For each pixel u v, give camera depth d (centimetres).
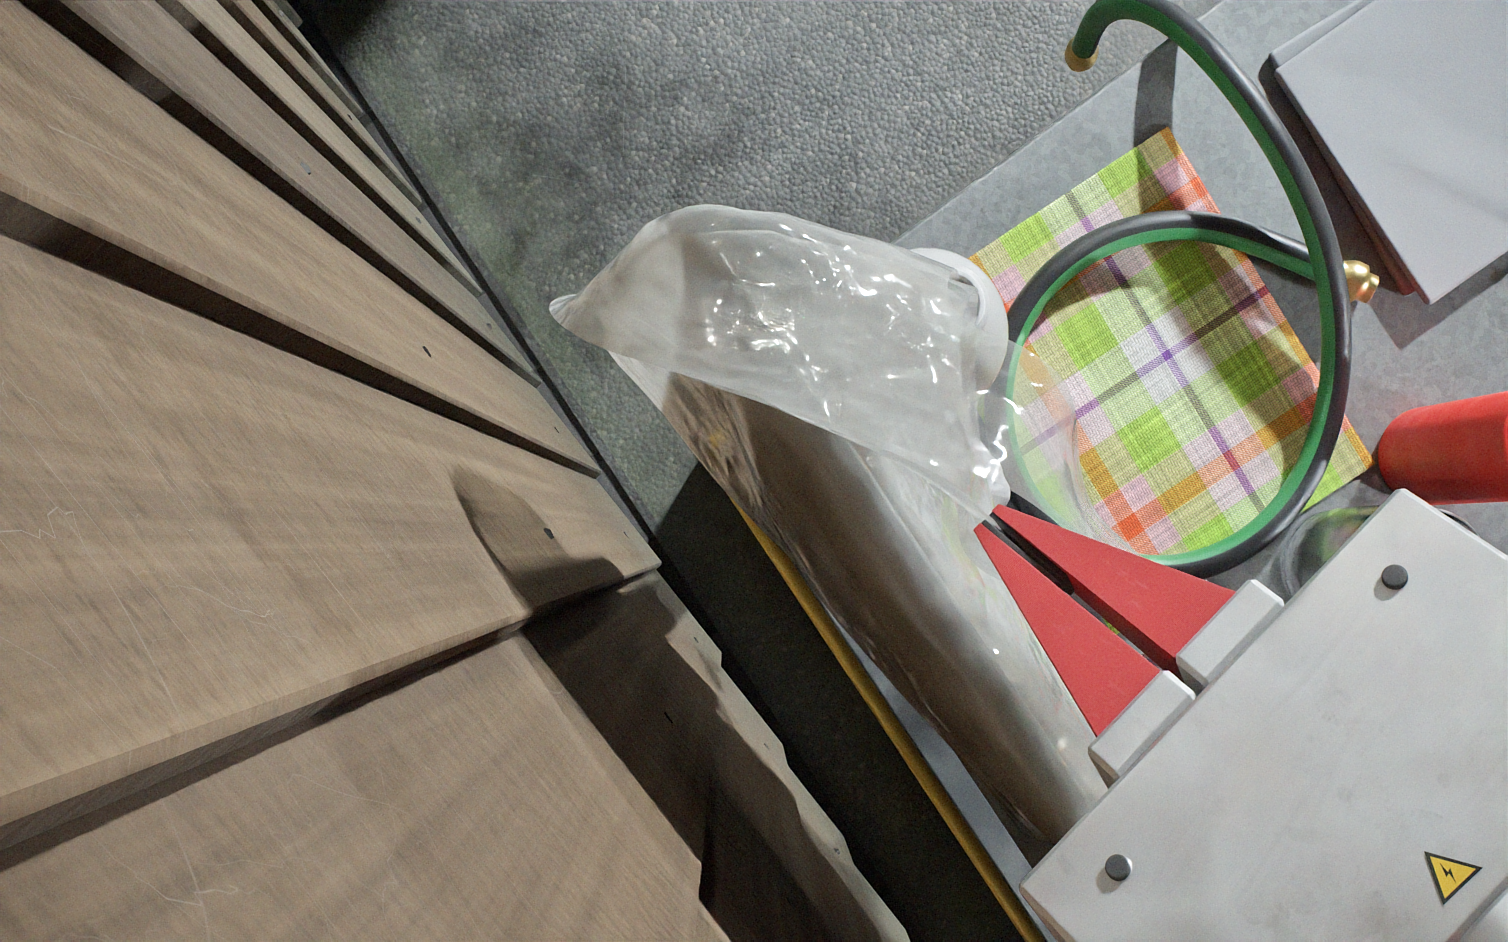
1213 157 98.4
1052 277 96.3
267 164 67.7
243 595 28.0
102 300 33.9
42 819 17.6
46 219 31.9
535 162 181.3
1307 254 96.2
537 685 53.8
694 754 79.8
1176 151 98.3
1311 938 37.4
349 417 51.8
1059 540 47.1
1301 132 98.5
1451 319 98.1
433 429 69.7
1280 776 39.5
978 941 178.4
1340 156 97.0
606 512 139.0
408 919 26.9
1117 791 40.9
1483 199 96.9
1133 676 43.9
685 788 68.2
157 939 19.0
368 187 113.9
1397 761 38.6
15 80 37.0
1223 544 96.1
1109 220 98.1
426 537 48.7
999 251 98.1
